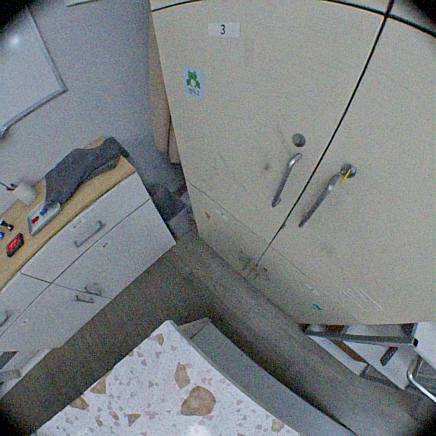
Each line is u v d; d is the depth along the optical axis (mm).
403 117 120
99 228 571
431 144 110
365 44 99
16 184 477
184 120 433
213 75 267
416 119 110
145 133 940
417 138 120
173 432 146
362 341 433
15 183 471
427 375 454
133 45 536
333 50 126
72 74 450
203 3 161
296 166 289
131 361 198
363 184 212
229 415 163
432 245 161
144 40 549
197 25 200
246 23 160
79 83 497
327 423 491
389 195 187
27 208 514
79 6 278
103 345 873
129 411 157
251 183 420
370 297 332
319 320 654
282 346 905
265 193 406
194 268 1169
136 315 995
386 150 158
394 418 519
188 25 208
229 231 739
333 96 166
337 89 157
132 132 870
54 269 516
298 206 351
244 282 1121
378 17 72
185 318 1001
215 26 186
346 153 205
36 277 457
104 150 605
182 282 1119
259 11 137
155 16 221
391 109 125
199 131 423
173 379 189
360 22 86
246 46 189
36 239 443
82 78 492
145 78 701
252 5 134
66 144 623
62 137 588
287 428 147
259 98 245
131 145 921
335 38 115
